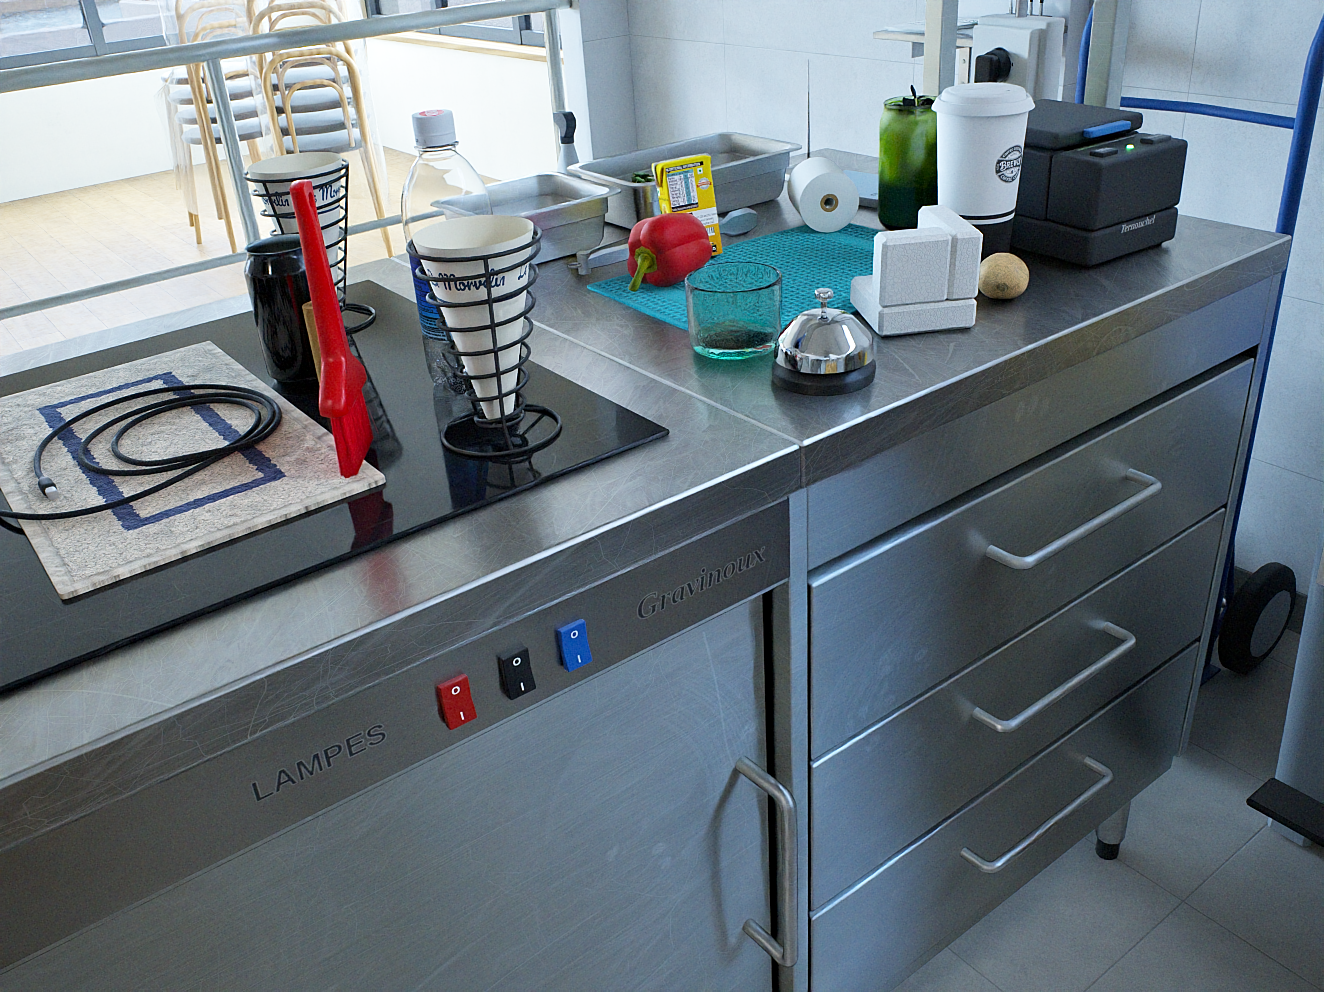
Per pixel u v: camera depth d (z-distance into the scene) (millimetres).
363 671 682
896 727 1075
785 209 1417
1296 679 1539
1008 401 999
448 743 747
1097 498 1155
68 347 1143
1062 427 1067
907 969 1304
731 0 2692
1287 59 1759
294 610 694
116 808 619
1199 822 1688
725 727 959
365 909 787
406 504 794
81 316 4156
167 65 2431
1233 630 1882
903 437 920
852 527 927
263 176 1038
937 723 1118
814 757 1009
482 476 823
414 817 785
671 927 1012
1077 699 1288
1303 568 2023
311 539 759
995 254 1084
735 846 1028
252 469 848
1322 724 1518
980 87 1101
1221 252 1170
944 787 1172
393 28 2689
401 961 826
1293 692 1551
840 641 972
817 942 1126
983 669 1135
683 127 2993
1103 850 1634
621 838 927
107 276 4589
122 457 872
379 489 816
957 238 981
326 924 771
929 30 1442
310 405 958
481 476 824
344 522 777
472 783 807
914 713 1085
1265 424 1990
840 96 2522
